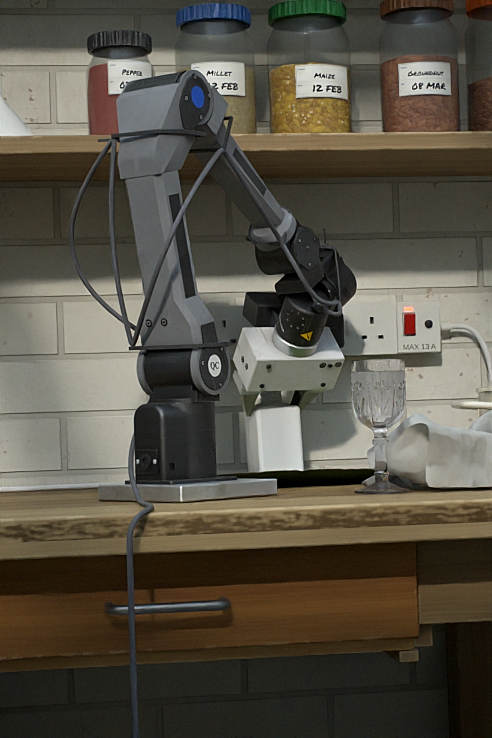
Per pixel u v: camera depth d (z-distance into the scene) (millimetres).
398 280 2145
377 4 2153
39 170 1989
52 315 2080
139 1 2109
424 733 2130
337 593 1580
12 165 1943
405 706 2128
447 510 1529
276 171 2062
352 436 2130
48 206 2084
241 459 2108
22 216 2079
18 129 1936
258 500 1639
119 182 2098
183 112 1680
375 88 2149
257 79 2127
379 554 1587
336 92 1985
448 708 2120
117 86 1918
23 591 1538
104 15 2102
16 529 1473
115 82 1918
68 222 2087
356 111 2144
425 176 2154
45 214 2083
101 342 2088
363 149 1919
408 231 2149
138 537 1488
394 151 1934
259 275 2119
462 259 2158
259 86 2127
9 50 2084
